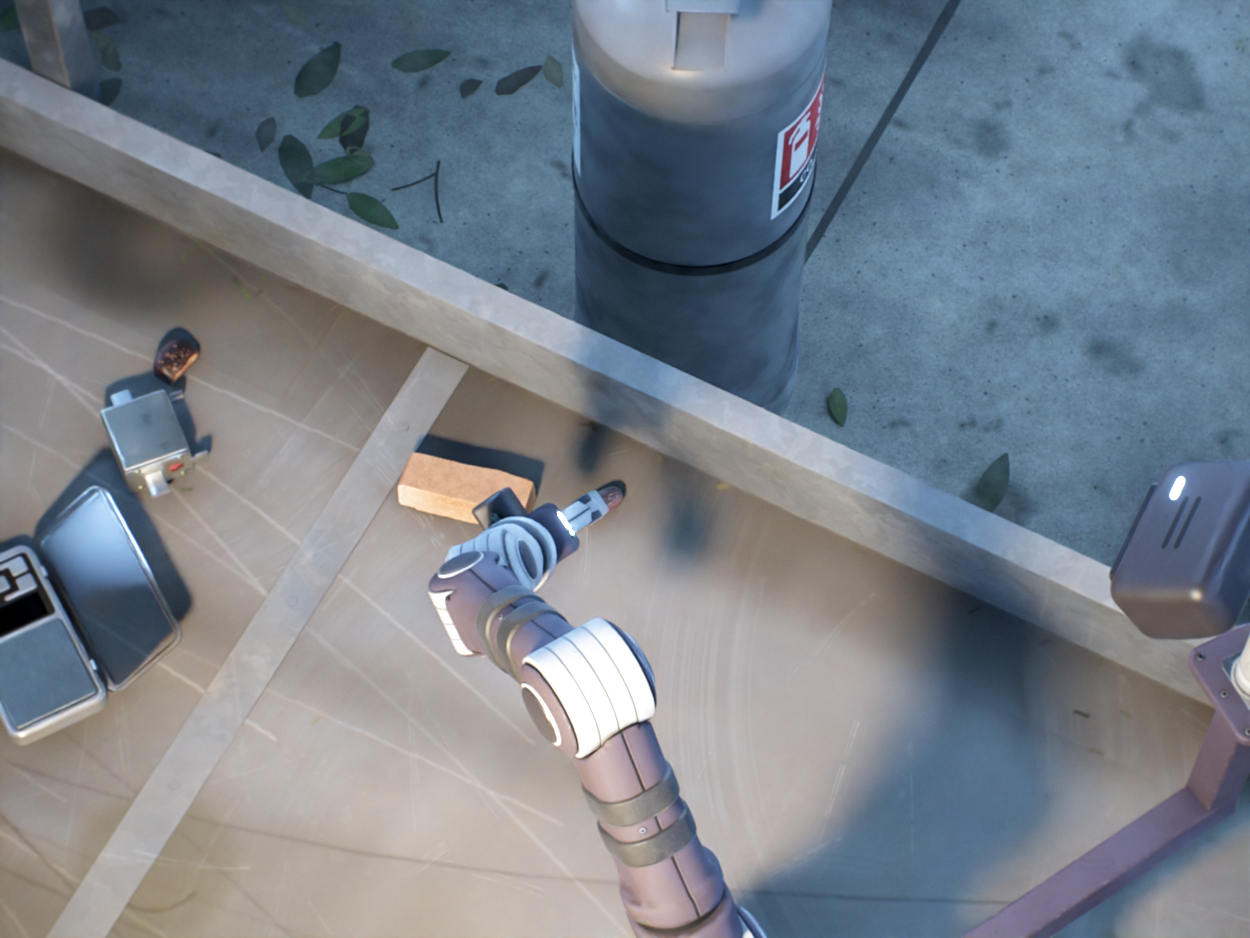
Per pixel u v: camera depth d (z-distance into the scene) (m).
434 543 2.246
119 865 2.138
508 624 1.804
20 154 2.372
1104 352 3.145
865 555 2.251
